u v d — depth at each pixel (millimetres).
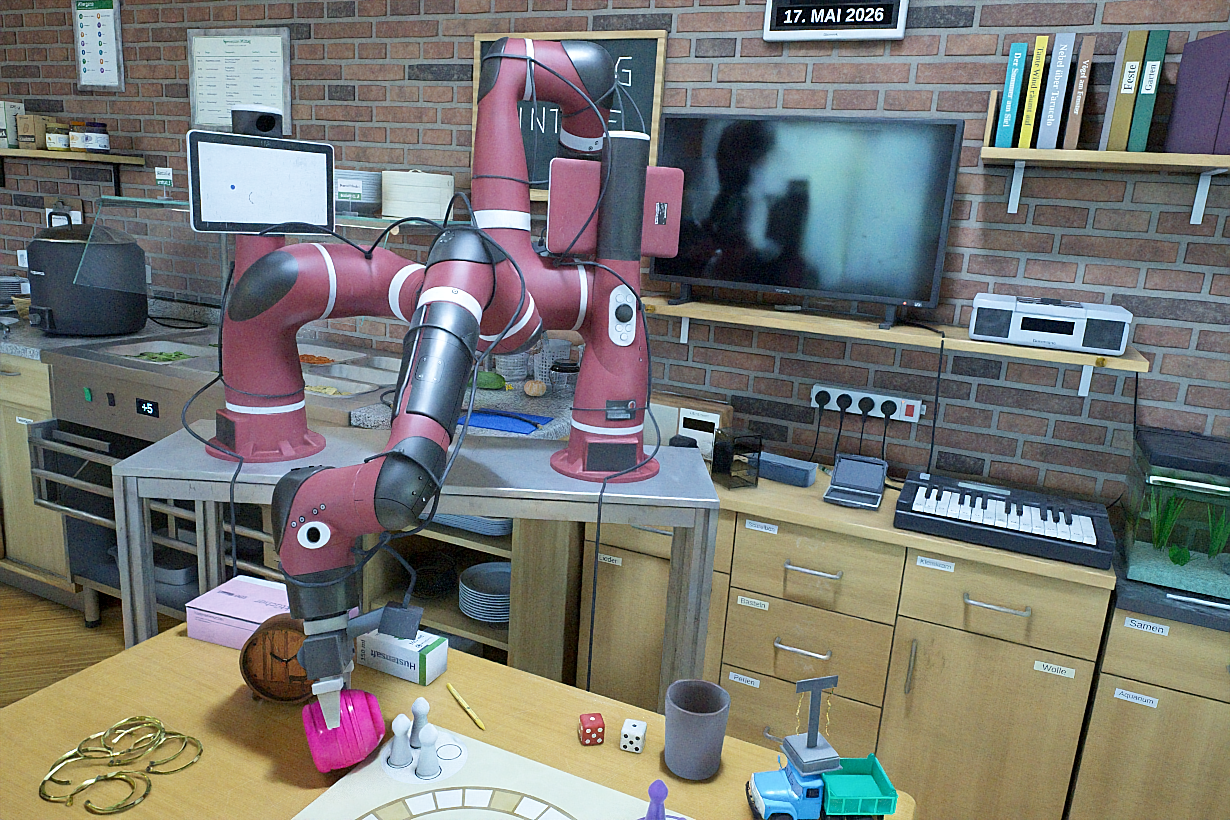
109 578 2676
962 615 1824
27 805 938
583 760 1077
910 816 1016
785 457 2168
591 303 1551
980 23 1968
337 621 1023
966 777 1886
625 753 1097
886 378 2204
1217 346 1895
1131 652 1711
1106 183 1924
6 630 2675
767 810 957
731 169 2095
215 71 2933
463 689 1214
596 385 1536
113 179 3256
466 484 1470
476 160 1506
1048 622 1755
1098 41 1882
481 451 1666
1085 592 1715
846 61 2105
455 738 1084
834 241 2026
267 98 2861
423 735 1002
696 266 2178
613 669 2220
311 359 2726
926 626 1860
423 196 2373
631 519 1483
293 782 1002
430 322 1109
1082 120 1924
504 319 1280
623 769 1065
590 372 1545
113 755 1013
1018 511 1806
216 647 1279
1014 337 1813
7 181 3512
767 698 2052
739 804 1017
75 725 1078
